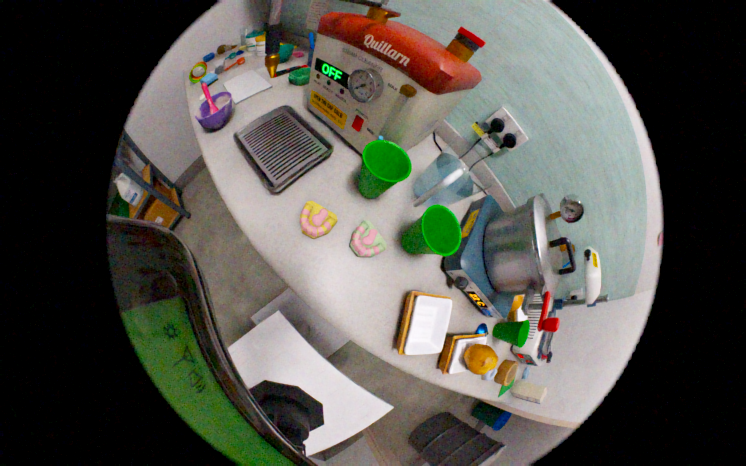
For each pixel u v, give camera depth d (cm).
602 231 23.1
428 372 28.5
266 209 26.3
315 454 39.6
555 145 26.3
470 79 19.3
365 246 30.4
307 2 20.6
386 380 98.0
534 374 38.7
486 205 38.4
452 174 23.6
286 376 24.3
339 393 27.1
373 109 24.5
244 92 27.9
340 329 26.1
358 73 18.9
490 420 77.5
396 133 25.9
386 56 15.5
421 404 97.8
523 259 23.4
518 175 41.5
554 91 16.8
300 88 36.2
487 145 42.8
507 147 35.1
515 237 25.6
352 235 29.5
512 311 40.0
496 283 30.0
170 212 51.2
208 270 72.9
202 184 81.6
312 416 21.1
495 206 39.8
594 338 20.9
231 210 23.6
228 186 23.8
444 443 53.5
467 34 14.6
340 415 24.3
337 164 34.0
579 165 22.9
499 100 30.2
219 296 72.3
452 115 43.3
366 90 20.9
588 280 22.7
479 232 34.0
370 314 28.5
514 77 22.3
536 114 25.3
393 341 28.4
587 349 21.1
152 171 29.8
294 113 30.4
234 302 76.6
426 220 31.5
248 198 25.2
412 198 38.7
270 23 5.9
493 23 13.1
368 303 29.0
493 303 31.5
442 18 18.8
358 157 36.4
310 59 37.1
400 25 18.1
